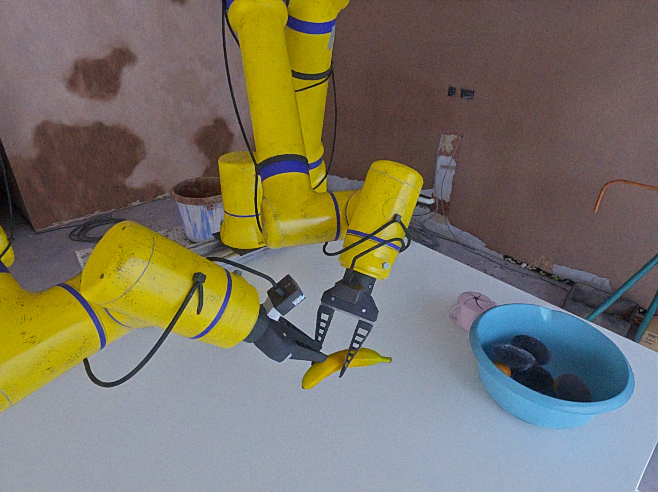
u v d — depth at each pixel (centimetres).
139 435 82.1
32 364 44.8
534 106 254.3
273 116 80.1
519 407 82.6
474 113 282.5
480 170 293.3
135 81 333.2
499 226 297.5
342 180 396.8
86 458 77.7
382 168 70.3
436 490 74.1
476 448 81.5
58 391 91.0
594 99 231.2
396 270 137.4
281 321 62.6
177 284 46.3
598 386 90.0
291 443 81.4
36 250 299.1
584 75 230.7
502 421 87.1
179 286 46.5
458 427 85.5
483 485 75.1
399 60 309.5
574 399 83.1
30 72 284.3
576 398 83.0
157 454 78.8
